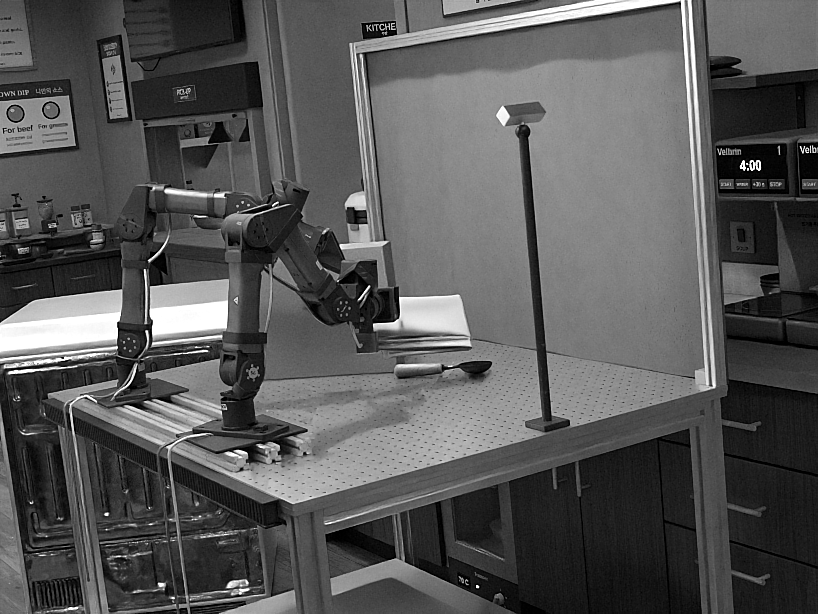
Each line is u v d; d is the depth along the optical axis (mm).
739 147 3059
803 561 2801
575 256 2974
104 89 7460
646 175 2741
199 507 4078
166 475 2532
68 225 7674
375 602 2880
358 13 5939
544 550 3576
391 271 3095
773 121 3504
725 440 2934
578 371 2888
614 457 3264
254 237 2442
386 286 3040
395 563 3755
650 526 3194
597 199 2885
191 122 6425
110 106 7450
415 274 3567
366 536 4577
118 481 4051
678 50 2609
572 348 3039
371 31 5980
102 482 4057
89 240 7341
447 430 2497
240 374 2449
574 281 2991
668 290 2740
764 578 2878
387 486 2228
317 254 2852
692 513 3063
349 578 3673
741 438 2892
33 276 6844
